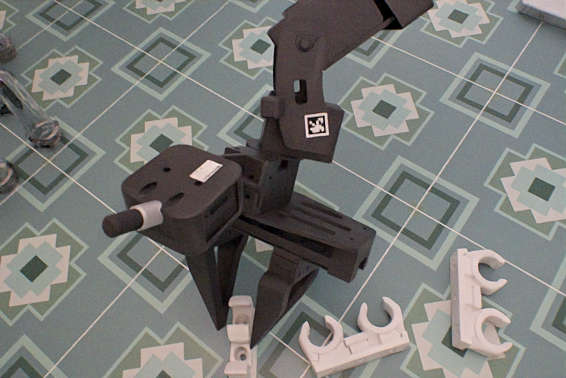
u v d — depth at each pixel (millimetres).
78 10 583
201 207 213
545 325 359
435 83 485
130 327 380
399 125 462
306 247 292
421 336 361
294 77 269
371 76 496
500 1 540
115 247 416
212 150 462
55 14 582
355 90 488
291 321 373
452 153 441
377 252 397
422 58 504
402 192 424
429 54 506
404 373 348
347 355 346
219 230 232
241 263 401
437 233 402
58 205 442
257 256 403
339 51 271
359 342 347
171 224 213
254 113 482
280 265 300
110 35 556
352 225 303
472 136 449
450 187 424
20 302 397
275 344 365
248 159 274
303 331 353
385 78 493
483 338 341
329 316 358
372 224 411
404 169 436
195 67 520
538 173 425
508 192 417
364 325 352
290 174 306
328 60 272
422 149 446
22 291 402
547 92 470
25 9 591
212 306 343
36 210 441
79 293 397
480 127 454
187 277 398
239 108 486
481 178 426
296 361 358
